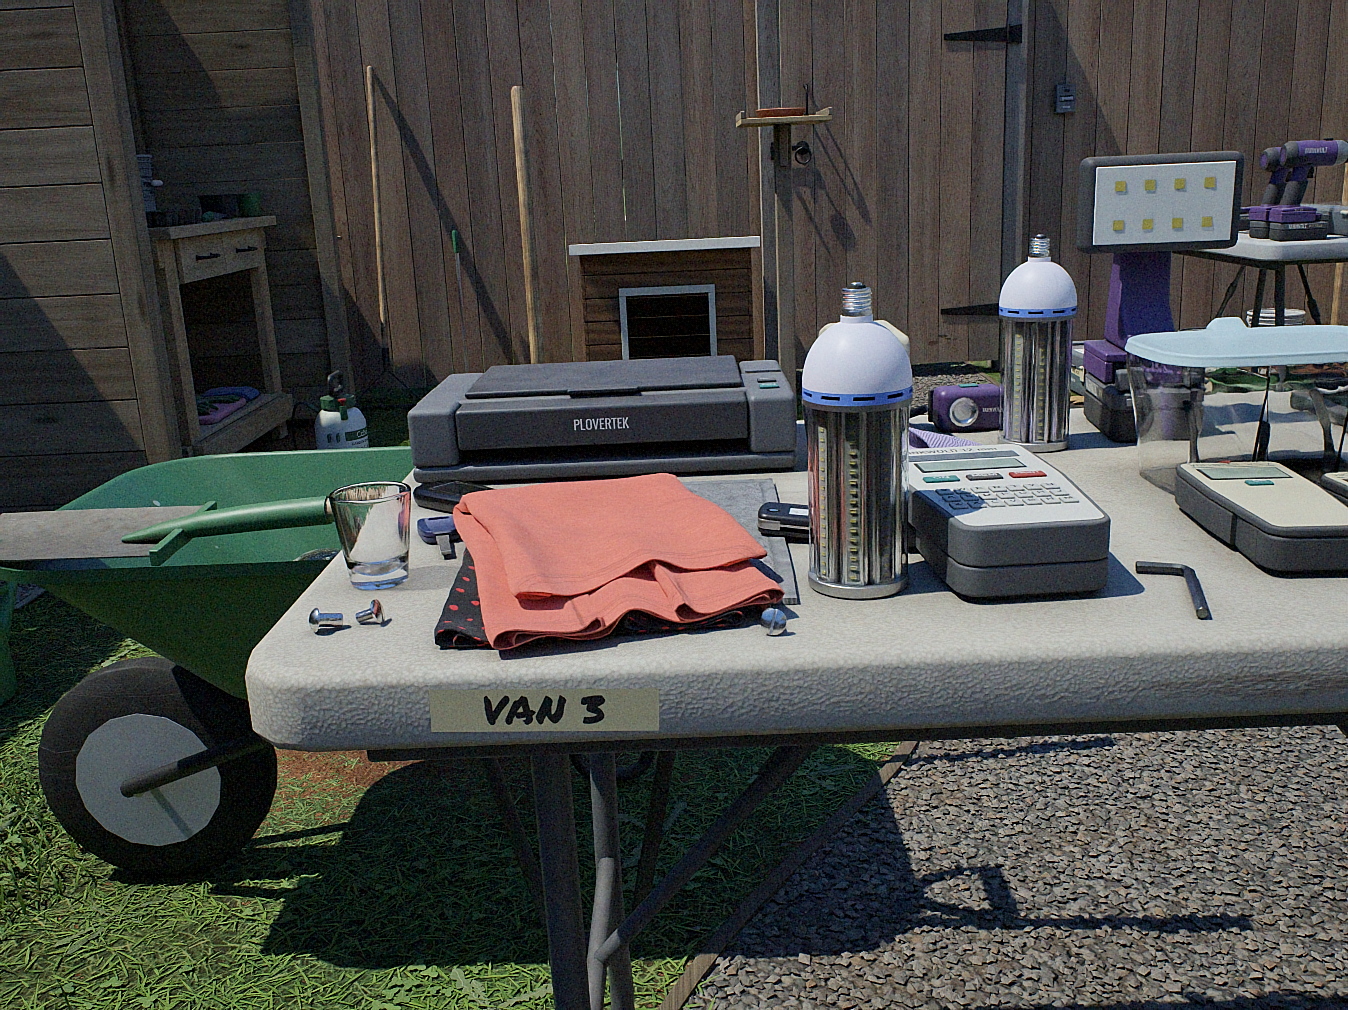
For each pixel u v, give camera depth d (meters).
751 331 4.749
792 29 5.298
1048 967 1.537
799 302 5.602
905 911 1.665
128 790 1.718
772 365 1.135
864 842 1.838
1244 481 0.801
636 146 5.525
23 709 2.441
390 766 2.140
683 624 0.670
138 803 1.764
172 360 3.987
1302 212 3.038
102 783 1.757
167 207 4.909
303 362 5.068
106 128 3.069
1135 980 1.499
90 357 3.220
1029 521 0.685
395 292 5.702
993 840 1.827
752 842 1.846
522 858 1.573
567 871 0.795
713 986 1.531
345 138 5.524
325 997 1.537
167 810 1.767
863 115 5.388
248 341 5.047
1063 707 0.637
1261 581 0.708
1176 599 0.686
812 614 0.690
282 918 1.703
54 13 3.000
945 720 0.640
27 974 1.615
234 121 4.822
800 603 0.708
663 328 5.591
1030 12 5.369
